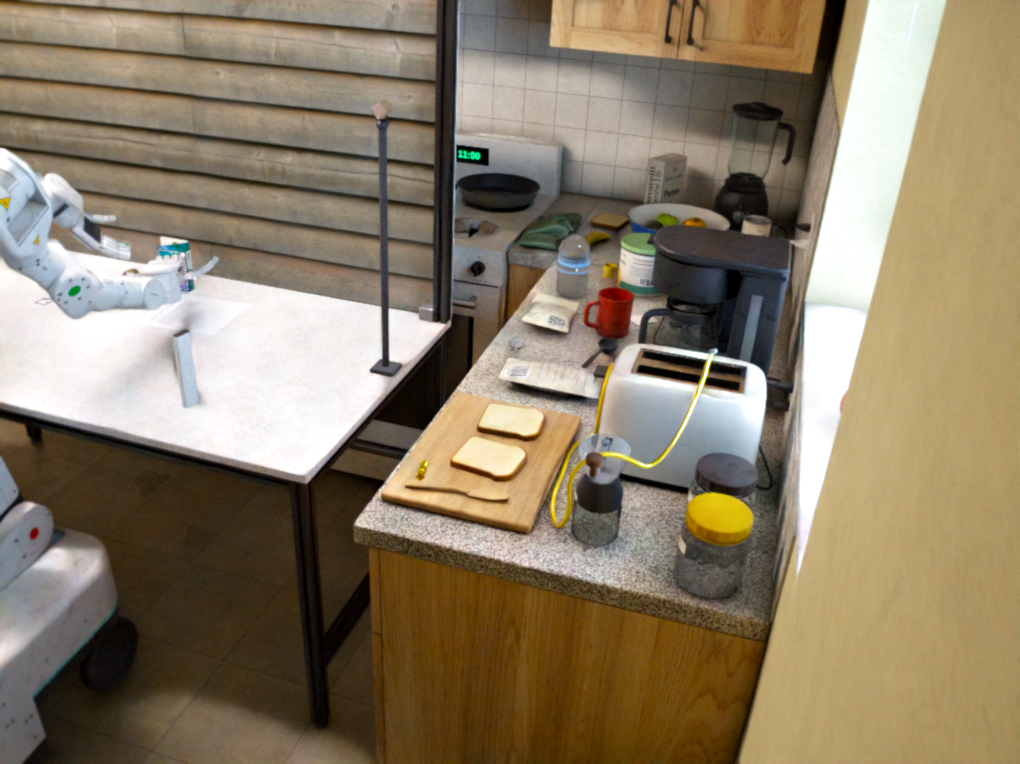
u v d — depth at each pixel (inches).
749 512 49.12
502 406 65.32
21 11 94.52
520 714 57.35
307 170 92.68
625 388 56.71
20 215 64.54
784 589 46.07
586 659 53.45
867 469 28.57
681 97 108.68
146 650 90.73
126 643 86.67
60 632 75.60
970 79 23.55
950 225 22.94
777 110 99.99
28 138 101.87
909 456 22.77
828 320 68.45
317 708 82.51
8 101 100.39
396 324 93.59
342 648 92.65
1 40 96.97
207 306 95.18
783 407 63.77
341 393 80.20
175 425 74.01
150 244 103.30
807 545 40.18
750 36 91.85
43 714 82.76
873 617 23.27
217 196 97.51
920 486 20.95
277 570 102.75
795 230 107.64
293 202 94.92
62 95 97.77
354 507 114.13
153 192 99.88
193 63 91.10
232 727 82.96
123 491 114.35
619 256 97.72
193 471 119.15
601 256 97.41
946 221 23.52
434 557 53.36
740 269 63.22
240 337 89.07
